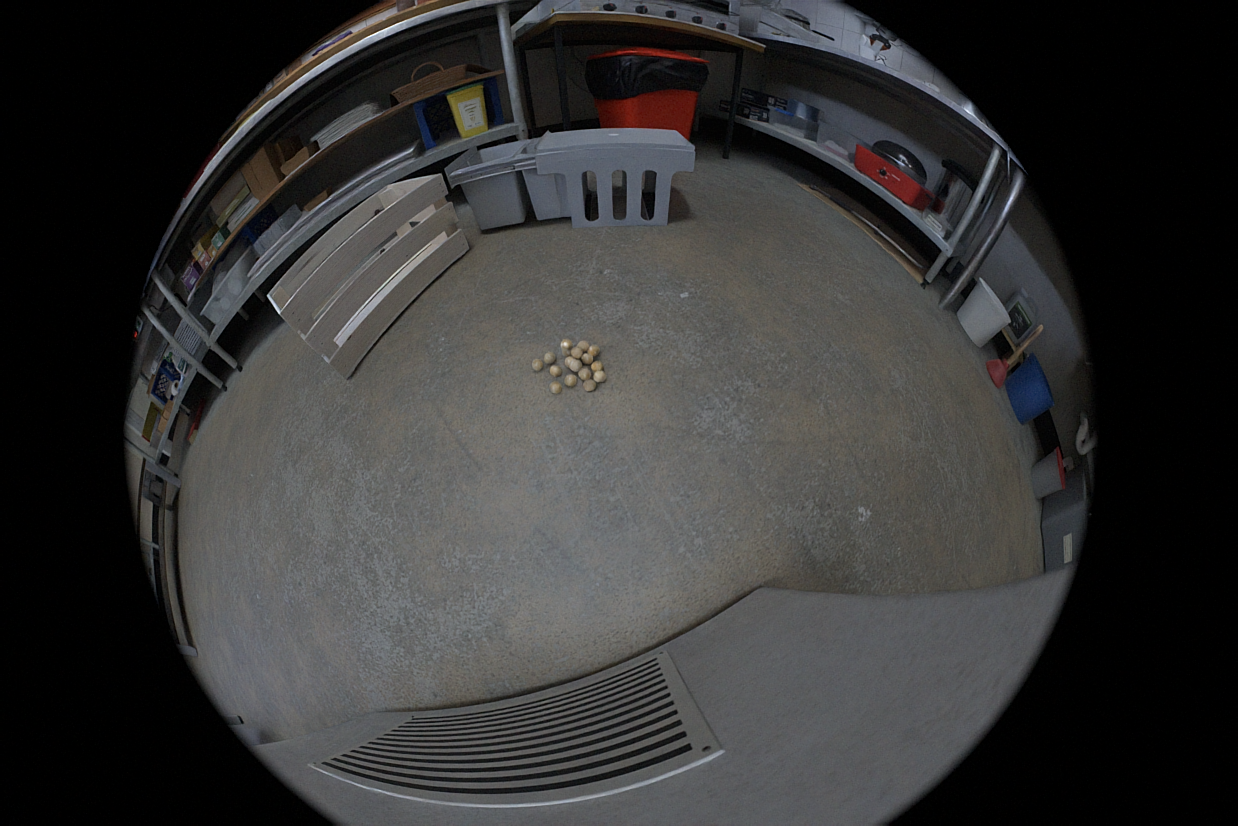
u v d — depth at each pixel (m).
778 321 0.588
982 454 0.421
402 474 0.468
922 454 0.444
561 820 0.054
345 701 0.257
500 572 0.403
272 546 0.384
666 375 0.532
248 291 0.491
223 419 0.568
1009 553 0.268
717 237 0.727
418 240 0.563
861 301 0.636
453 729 0.190
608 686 0.246
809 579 0.376
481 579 0.397
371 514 0.435
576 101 1.011
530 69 0.727
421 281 0.643
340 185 0.655
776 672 0.142
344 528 0.421
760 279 0.648
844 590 0.359
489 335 0.587
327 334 0.456
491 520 0.436
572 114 1.088
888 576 0.354
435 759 0.118
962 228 0.374
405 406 0.526
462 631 0.361
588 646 0.357
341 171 0.712
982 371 0.549
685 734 0.116
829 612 0.172
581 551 0.416
